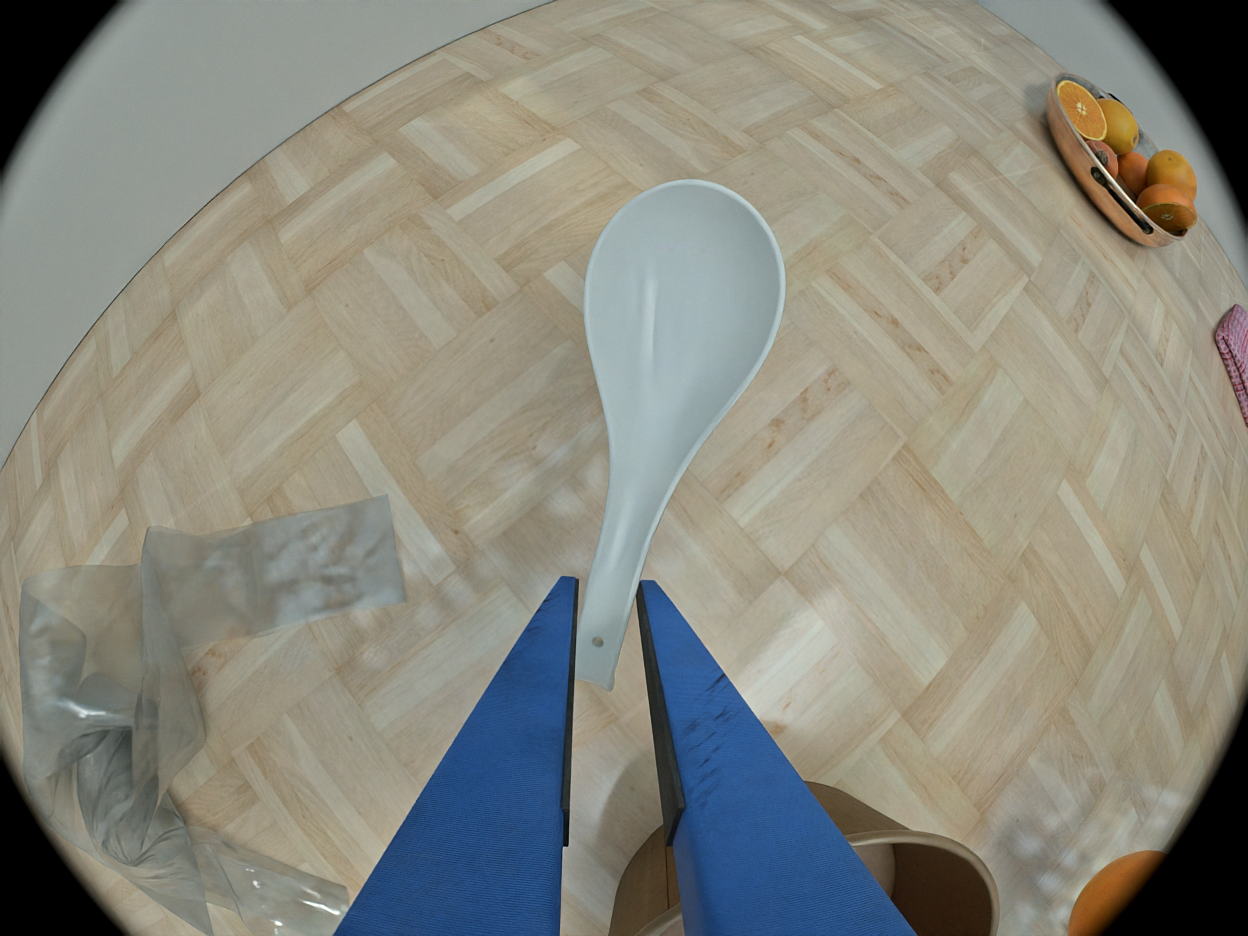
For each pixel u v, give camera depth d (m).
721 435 0.209
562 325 0.223
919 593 0.190
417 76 0.283
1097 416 0.211
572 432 0.210
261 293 0.234
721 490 0.203
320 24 0.212
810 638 0.187
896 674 0.182
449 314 0.226
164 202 0.229
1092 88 0.275
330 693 0.182
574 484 0.204
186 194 0.240
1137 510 0.195
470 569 0.196
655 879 0.127
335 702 0.181
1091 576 0.187
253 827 0.162
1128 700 0.166
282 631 0.188
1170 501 0.196
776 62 0.283
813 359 0.218
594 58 0.281
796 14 0.309
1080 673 0.174
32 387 0.212
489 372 0.218
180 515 0.202
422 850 0.051
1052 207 0.254
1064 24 0.287
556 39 0.291
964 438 0.208
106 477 0.208
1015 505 0.199
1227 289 0.254
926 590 0.190
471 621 0.191
